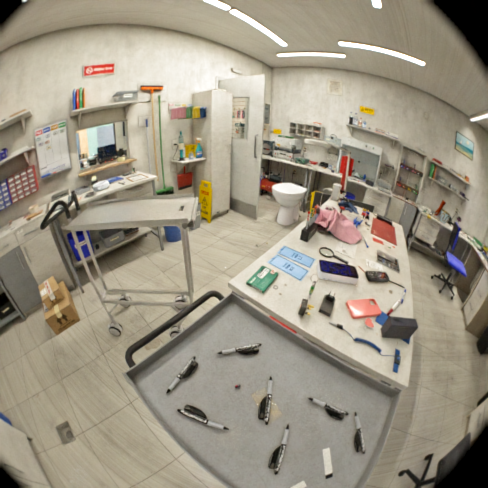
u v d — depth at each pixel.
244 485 0.193
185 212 0.959
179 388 0.386
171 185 2.607
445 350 0.874
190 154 2.488
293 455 0.244
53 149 1.234
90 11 0.520
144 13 0.931
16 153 0.808
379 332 0.496
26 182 1.111
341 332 0.522
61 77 0.917
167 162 2.409
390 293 0.640
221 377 0.419
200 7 1.015
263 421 0.323
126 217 0.914
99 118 1.495
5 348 0.775
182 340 0.501
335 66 2.176
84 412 0.723
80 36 0.763
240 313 0.591
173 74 1.853
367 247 0.938
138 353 1.201
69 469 0.307
